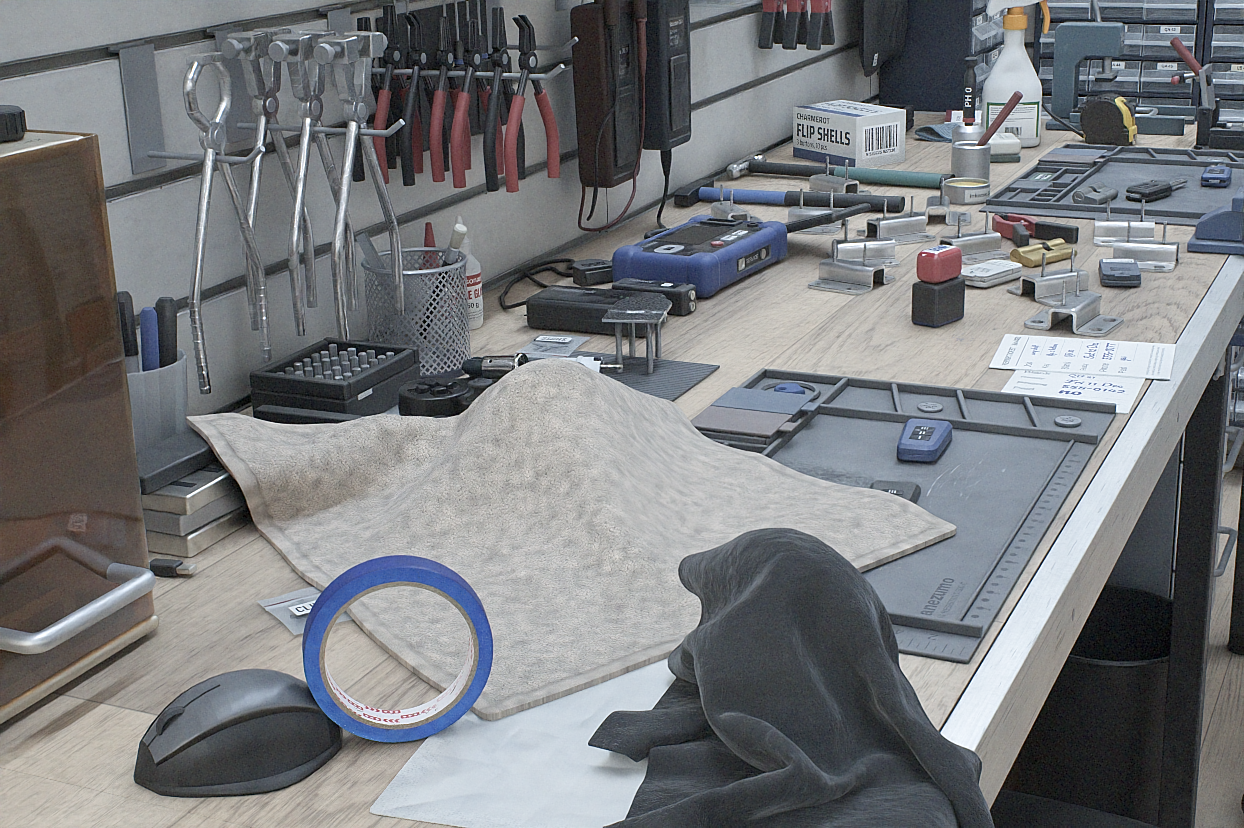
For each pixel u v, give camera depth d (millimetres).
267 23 1486
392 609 1097
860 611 906
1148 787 2310
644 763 917
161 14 1350
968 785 875
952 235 1936
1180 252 1926
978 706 968
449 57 1521
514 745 939
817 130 2467
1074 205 2123
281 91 1495
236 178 1453
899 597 1097
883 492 1232
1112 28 2622
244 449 1234
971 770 882
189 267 1411
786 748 853
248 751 904
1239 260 1885
